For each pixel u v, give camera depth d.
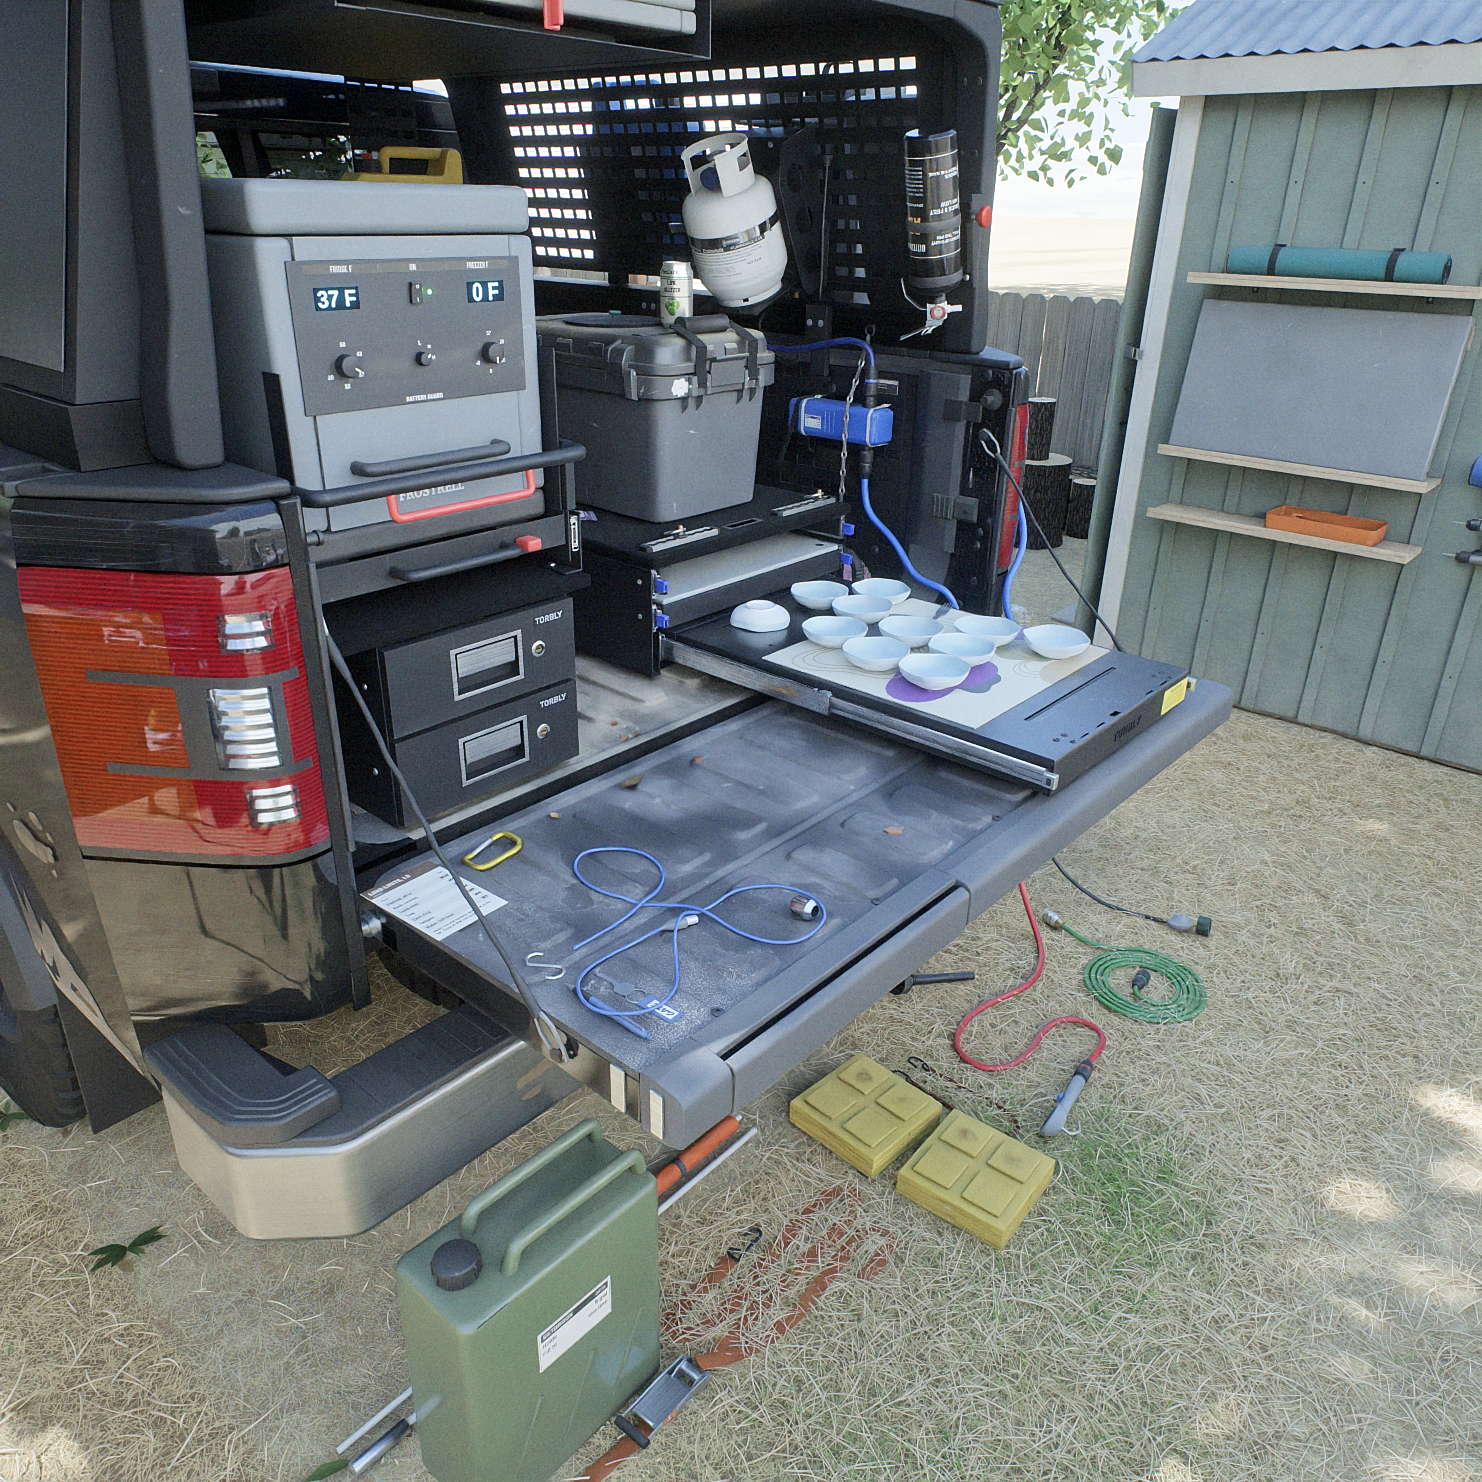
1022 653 2.108
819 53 2.381
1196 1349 1.882
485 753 1.711
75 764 1.349
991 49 2.136
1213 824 3.472
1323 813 3.561
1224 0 3.849
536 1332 1.533
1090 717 1.857
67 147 1.186
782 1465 1.698
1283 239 3.719
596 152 3.001
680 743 1.930
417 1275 1.499
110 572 1.249
